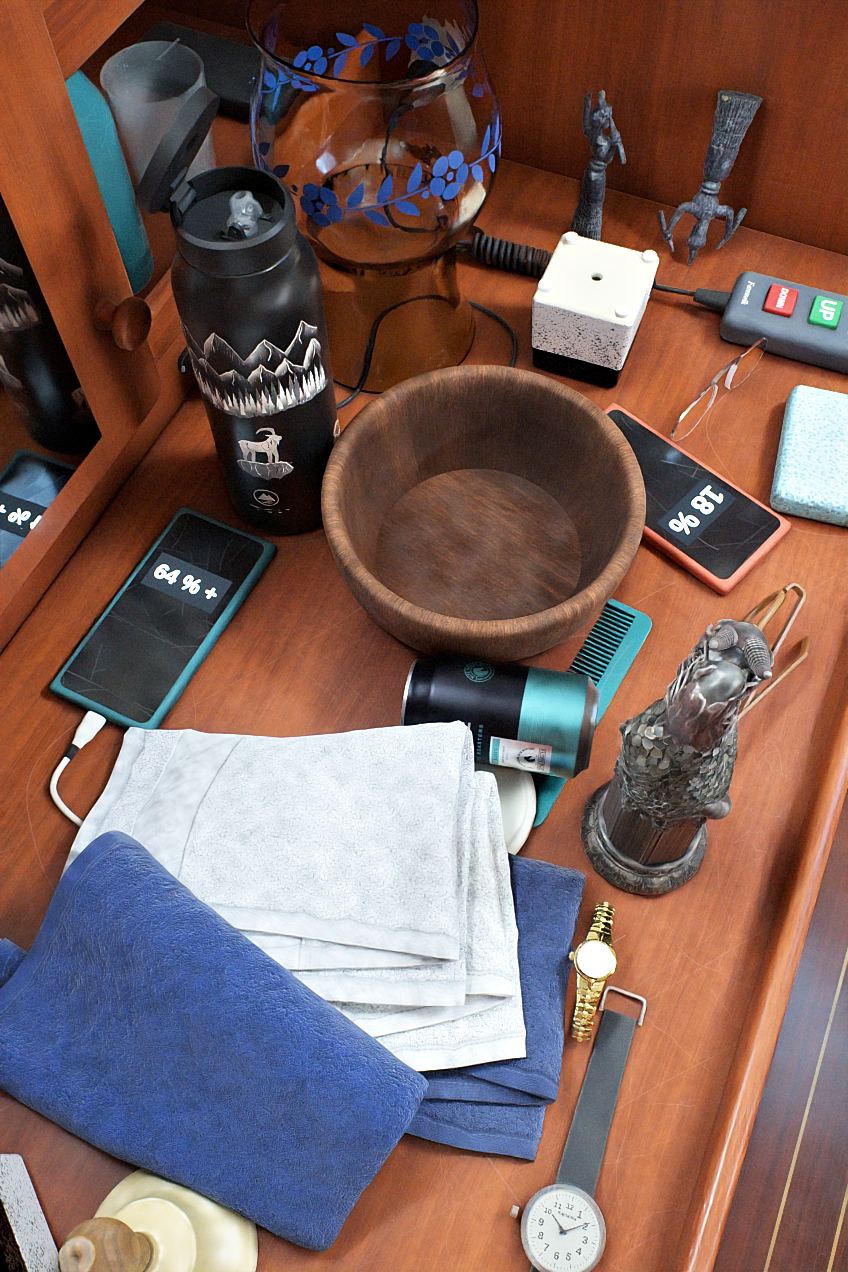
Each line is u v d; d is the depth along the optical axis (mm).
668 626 679
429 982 535
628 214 863
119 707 645
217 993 512
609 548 658
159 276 764
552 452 702
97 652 663
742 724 646
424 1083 511
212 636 669
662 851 560
